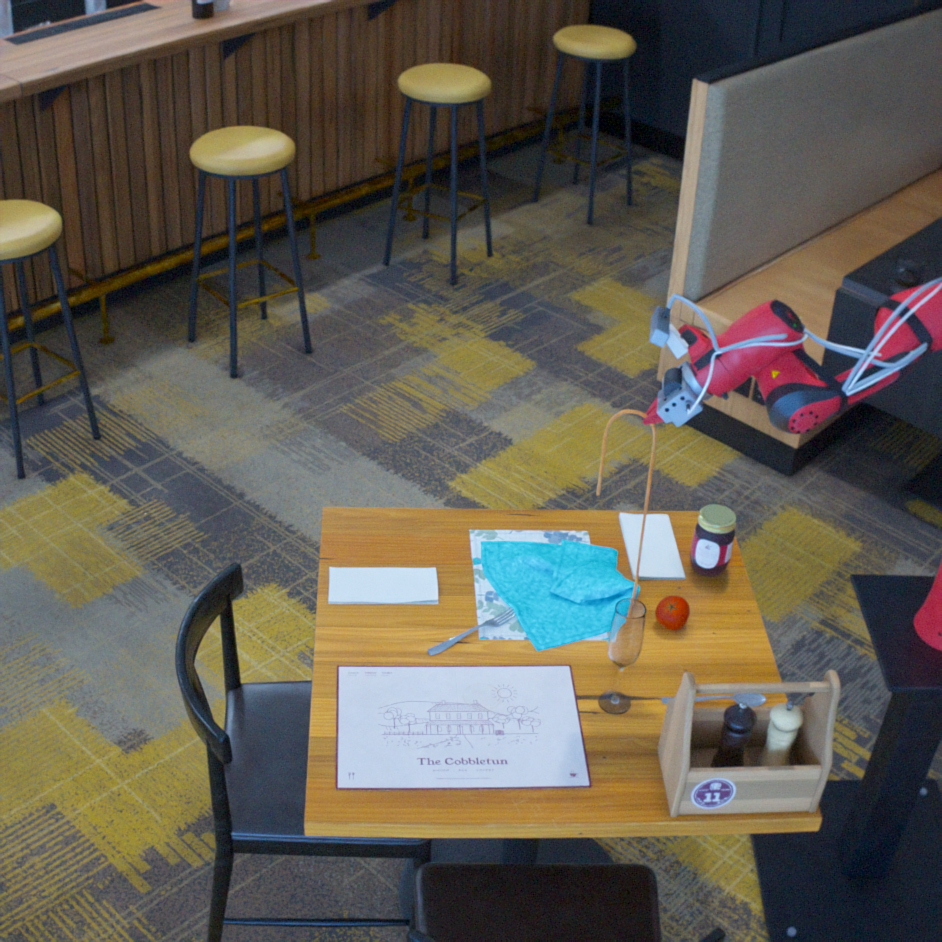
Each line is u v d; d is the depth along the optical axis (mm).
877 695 3383
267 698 2762
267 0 4787
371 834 2146
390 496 4129
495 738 2283
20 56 4296
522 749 2261
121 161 4876
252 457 4303
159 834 3054
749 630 2499
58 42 4411
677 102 6255
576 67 6456
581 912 2306
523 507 4079
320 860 2993
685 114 6249
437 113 5933
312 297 5184
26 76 4118
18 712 3374
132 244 5081
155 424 4463
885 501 4088
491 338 4921
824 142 4361
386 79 5614
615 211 5860
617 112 6554
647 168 6281
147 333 4964
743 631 2497
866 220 4790
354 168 5720
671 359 4371
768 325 2089
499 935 2270
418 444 4359
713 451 4321
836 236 4664
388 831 2141
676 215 5837
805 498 4106
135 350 4863
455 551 2707
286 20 4685
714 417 4342
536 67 6262
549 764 2231
